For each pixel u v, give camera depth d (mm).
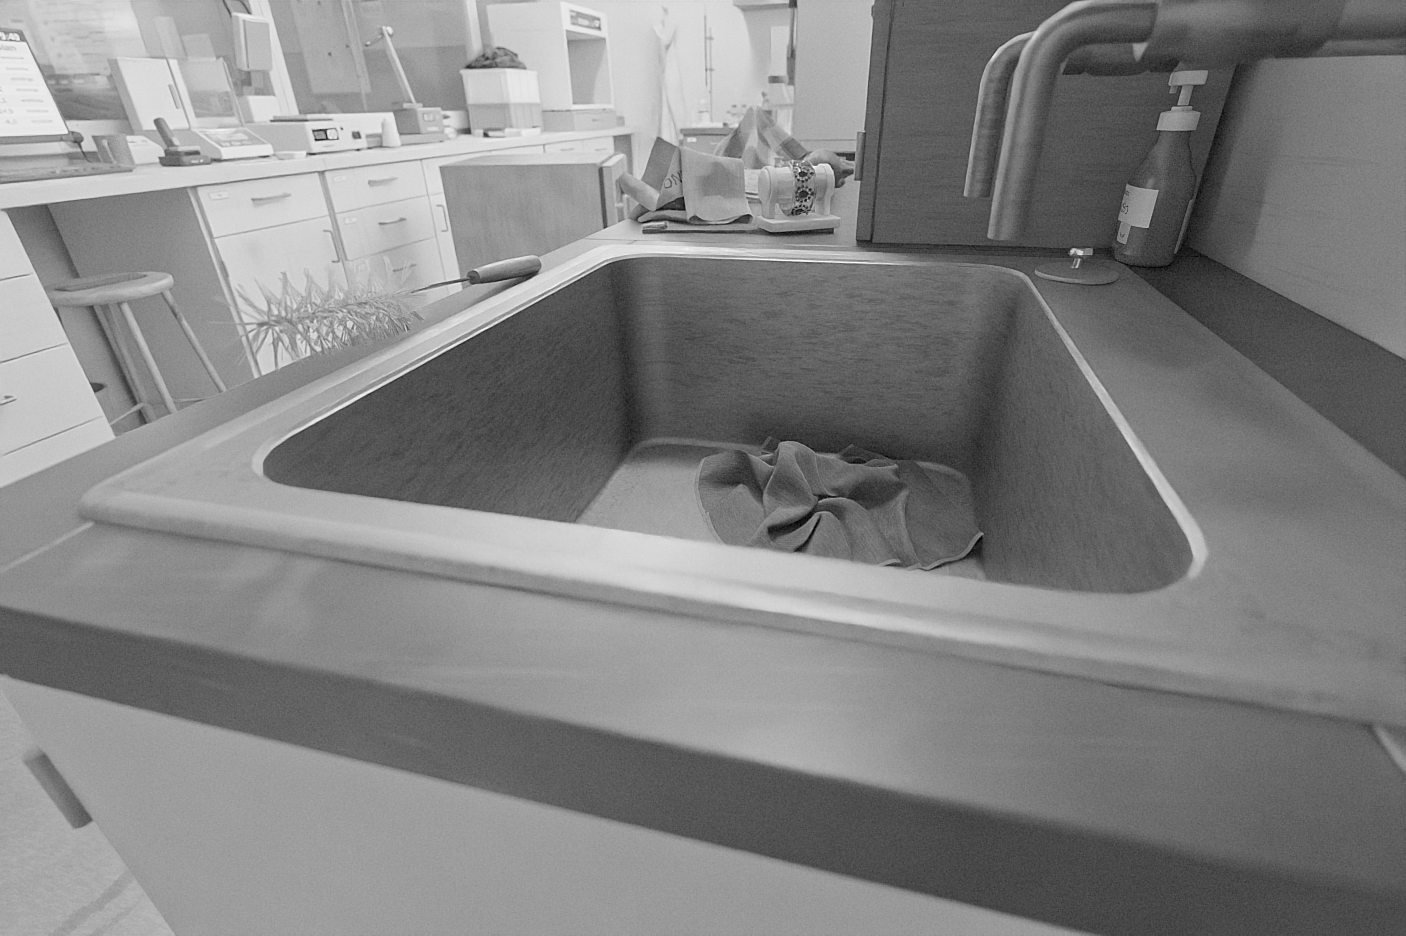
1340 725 177
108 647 223
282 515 271
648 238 838
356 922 306
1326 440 313
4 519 278
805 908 214
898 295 695
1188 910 156
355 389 393
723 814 182
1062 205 722
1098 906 163
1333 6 260
